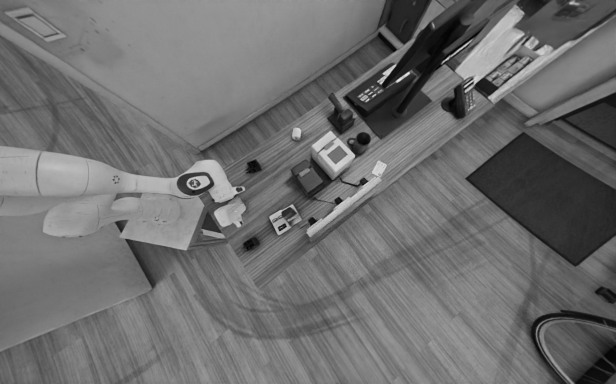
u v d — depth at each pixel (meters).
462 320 1.586
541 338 1.527
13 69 2.086
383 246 1.713
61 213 0.637
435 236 1.738
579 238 1.740
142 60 1.130
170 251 1.695
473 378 1.506
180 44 1.169
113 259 1.529
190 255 1.687
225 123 1.834
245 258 0.803
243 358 1.513
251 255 0.806
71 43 0.974
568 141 1.955
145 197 1.042
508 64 1.008
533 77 1.846
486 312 1.603
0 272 1.118
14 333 1.030
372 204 1.804
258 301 1.602
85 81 1.074
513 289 1.646
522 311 1.612
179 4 1.054
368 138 0.855
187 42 1.181
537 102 1.918
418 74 1.025
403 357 1.522
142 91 1.240
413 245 1.717
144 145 1.932
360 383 1.483
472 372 1.513
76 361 1.529
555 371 1.489
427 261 1.686
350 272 1.659
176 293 1.618
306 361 1.509
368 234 1.737
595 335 1.591
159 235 0.995
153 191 0.614
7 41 2.151
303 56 1.795
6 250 1.182
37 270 1.204
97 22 0.964
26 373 1.524
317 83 2.127
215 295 1.613
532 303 1.626
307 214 0.849
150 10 1.015
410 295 1.621
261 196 0.868
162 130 1.498
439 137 0.943
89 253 1.436
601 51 1.576
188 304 1.598
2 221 1.252
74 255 1.367
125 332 1.560
